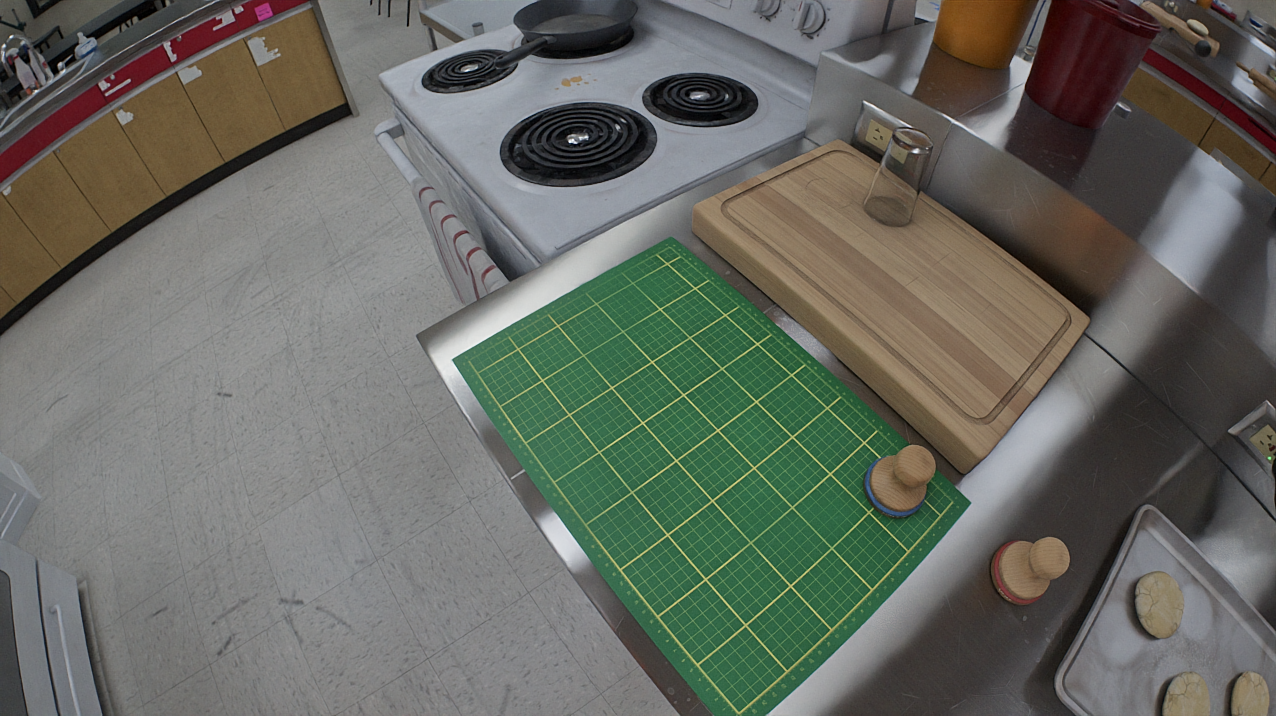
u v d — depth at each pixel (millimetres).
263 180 2369
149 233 2191
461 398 534
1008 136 573
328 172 2359
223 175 2403
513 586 1272
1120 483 456
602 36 963
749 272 611
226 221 2187
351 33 3557
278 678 1091
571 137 790
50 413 1536
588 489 475
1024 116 609
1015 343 513
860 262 582
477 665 1153
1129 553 410
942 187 654
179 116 2008
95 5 3014
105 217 1996
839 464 484
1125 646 358
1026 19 622
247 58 2076
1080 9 497
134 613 1134
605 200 713
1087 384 530
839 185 665
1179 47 1443
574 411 522
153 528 1302
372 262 1961
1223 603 359
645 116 838
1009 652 374
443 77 944
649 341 571
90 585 1159
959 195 638
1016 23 624
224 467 1443
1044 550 367
